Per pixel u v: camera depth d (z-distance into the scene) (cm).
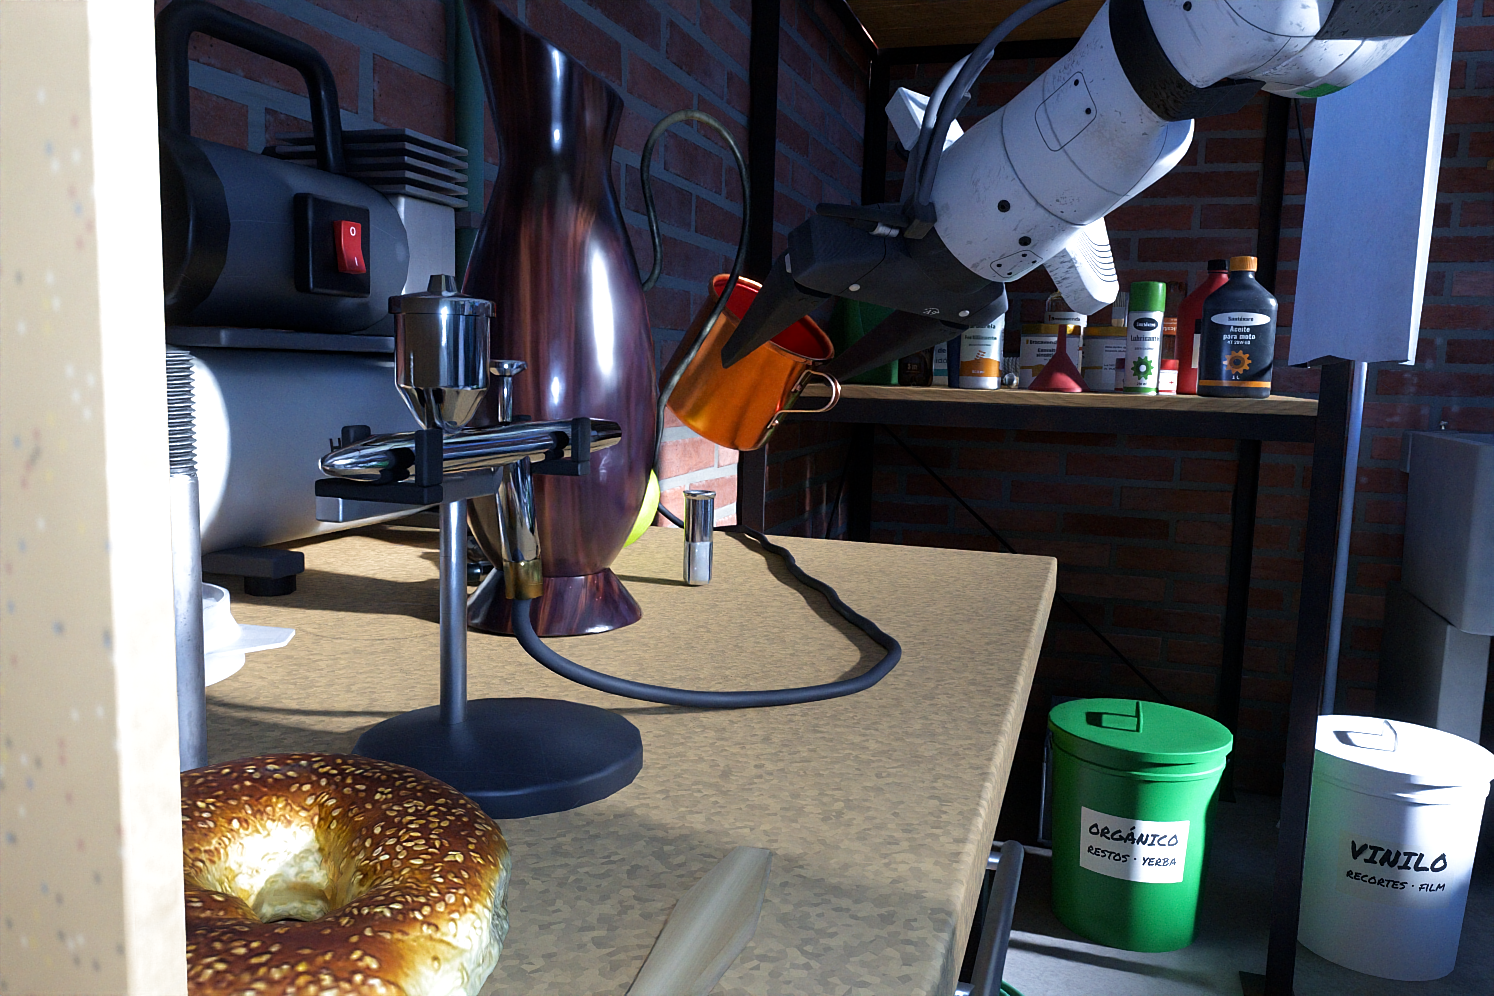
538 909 24.6
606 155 49.3
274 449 55.5
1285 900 177.1
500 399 32.1
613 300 48.0
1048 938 197.0
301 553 56.5
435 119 103.8
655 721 37.7
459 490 32.4
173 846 11.0
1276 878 177.2
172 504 25.7
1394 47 43.5
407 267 66.5
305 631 48.5
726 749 35.2
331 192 61.0
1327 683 238.3
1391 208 94.9
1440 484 220.1
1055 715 204.8
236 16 57.6
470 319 28.2
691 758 34.3
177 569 25.9
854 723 38.2
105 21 9.7
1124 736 194.3
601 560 50.5
